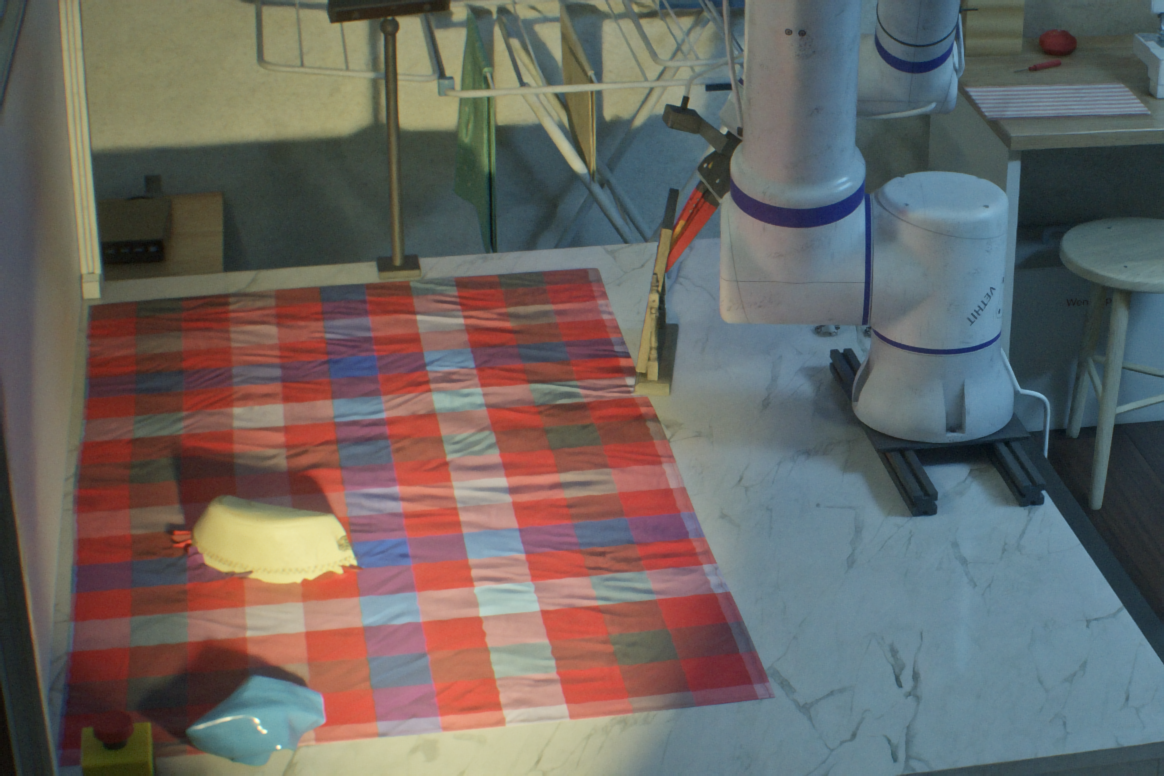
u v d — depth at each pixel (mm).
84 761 2200
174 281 3362
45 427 2620
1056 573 2750
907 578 2722
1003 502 2898
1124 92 4443
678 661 2535
